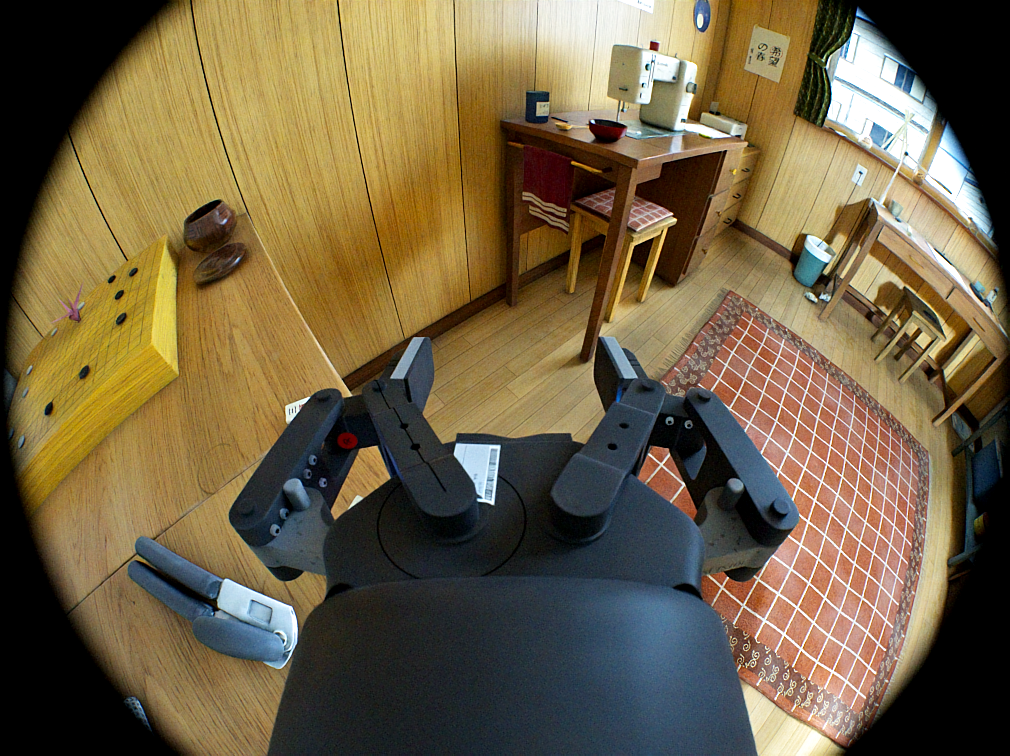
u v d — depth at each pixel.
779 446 1.086
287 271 0.813
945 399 1.034
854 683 0.476
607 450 0.079
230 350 0.350
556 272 1.696
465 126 0.901
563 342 1.400
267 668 0.159
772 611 0.726
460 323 1.461
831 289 1.752
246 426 0.288
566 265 1.737
